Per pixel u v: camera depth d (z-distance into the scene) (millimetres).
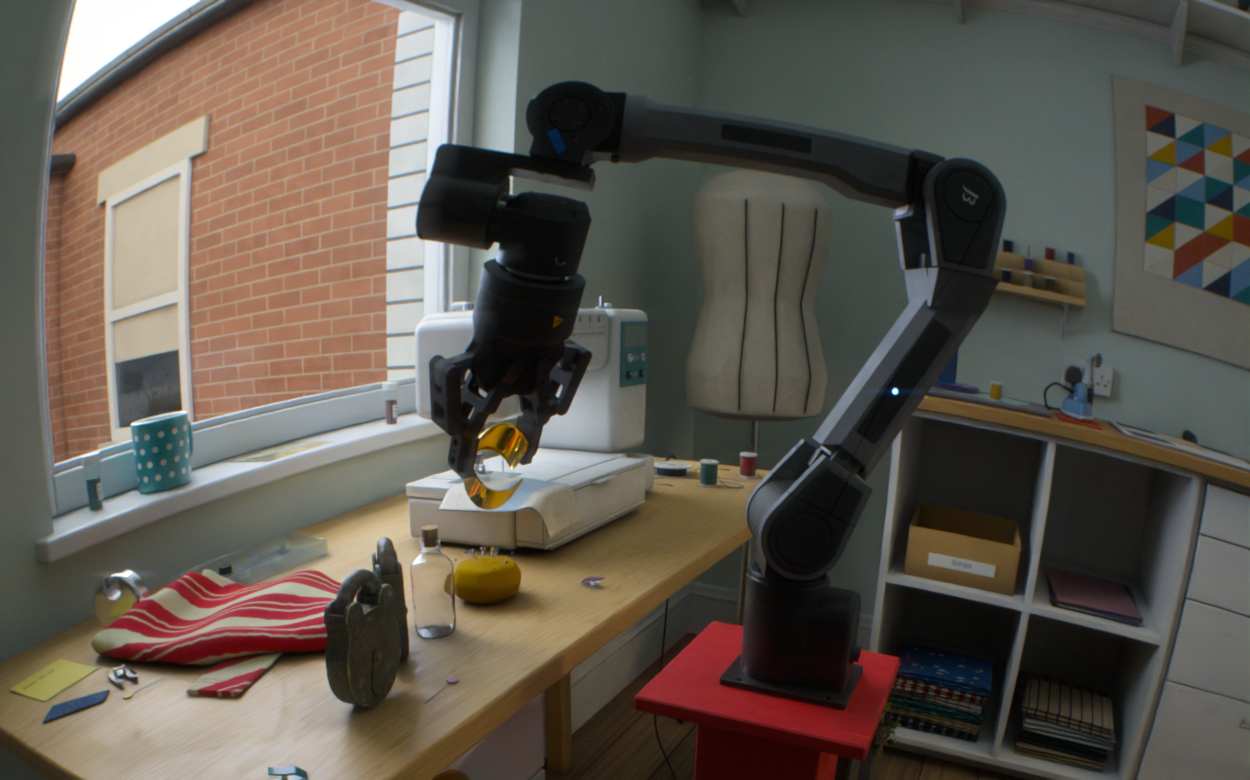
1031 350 1924
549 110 426
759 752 645
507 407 915
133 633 713
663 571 933
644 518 1147
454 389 542
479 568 810
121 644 694
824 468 548
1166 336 1708
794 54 1763
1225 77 1215
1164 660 1652
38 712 606
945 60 1600
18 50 417
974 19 1488
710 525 1123
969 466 2122
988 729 2065
